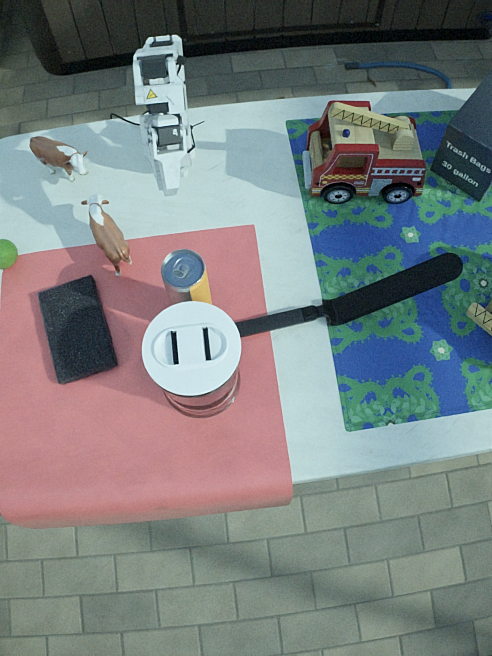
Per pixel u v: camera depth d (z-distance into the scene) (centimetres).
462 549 140.5
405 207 93.3
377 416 80.4
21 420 81.3
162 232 92.6
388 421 80.1
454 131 85.1
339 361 83.6
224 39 200.6
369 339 84.8
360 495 147.0
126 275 89.7
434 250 90.2
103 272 90.0
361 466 77.9
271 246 91.1
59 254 91.5
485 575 137.6
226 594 138.4
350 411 80.8
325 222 92.5
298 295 87.8
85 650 133.3
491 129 84.2
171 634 134.7
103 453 79.2
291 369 83.4
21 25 220.2
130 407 81.8
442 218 92.5
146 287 88.8
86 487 77.0
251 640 133.8
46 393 82.8
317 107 102.1
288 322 84.3
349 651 132.0
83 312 85.6
